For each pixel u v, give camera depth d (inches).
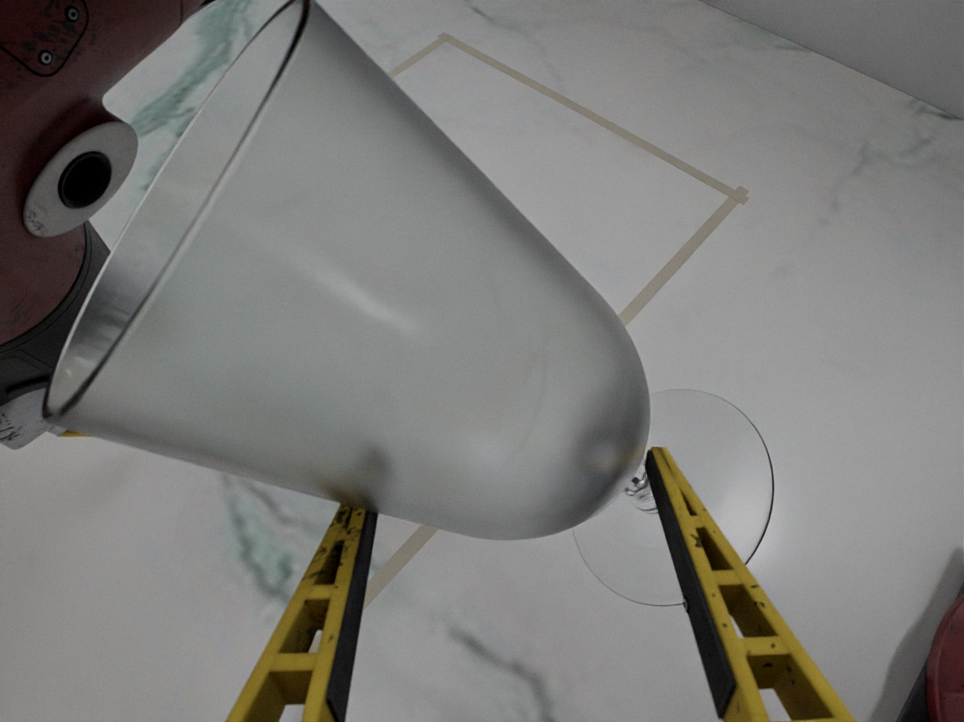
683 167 26.77
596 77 29.91
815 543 18.77
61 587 18.46
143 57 7.60
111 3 6.43
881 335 22.41
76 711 16.79
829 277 23.74
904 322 22.67
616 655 17.34
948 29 26.13
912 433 20.49
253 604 18.17
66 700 16.92
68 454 20.62
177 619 17.98
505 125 28.28
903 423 20.67
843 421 20.75
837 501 19.40
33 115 6.28
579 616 17.88
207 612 18.07
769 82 29.59
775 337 22.44
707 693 16.81
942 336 22.35
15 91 5.93
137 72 30.86
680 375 21.73
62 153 6.81
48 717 16.71
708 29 31.78
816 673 4.01
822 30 29.81
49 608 18.16
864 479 19.73
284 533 19.21
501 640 17.59
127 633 17.80
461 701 16.84
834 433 20.54
